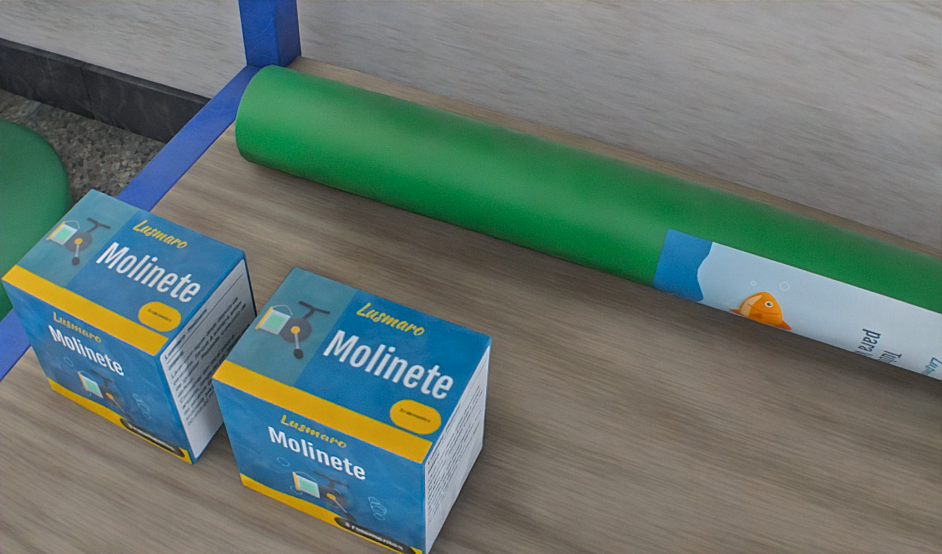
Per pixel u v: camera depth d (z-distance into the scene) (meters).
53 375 0.533
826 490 0.519
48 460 0.517
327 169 0.639
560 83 0.766
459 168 0.605
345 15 0.808
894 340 0.541
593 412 0.554
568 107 0.779
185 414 0.494
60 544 0.481
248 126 0.646
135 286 0.478
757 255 0.558
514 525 0.503
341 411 0.431
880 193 0.706
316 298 0.477
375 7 0.789
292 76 0.653
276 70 0.658
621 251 0.585
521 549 0.493
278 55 0.763
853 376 0.575
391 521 0.465
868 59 0.637
